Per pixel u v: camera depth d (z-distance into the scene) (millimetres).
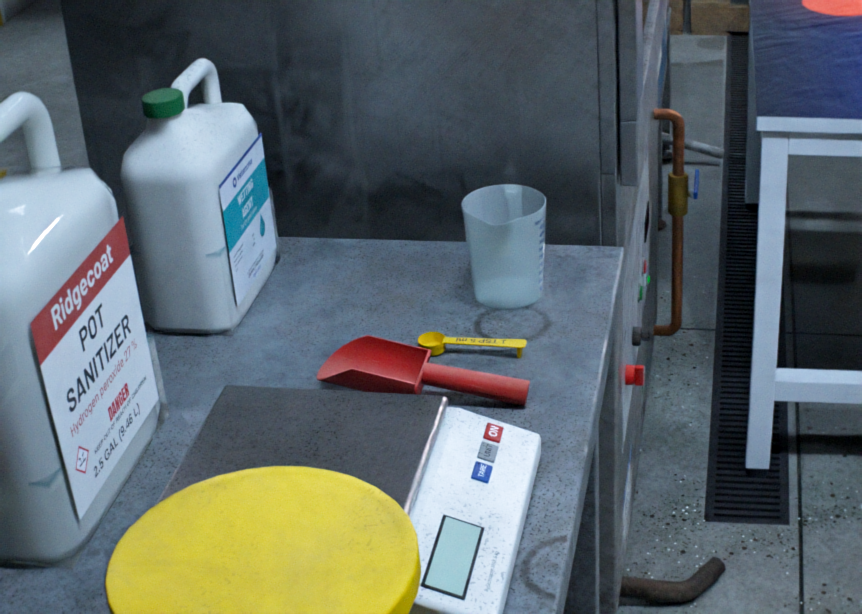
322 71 1742
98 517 1223
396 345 1397
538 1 1641
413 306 1549
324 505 889
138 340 1294
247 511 888
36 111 1206
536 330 1486
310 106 1770
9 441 1115
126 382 1271
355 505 887
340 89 1750
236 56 1754
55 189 1175
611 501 1989
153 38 1763
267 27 1726
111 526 1233
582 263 1611
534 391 1383
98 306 1206
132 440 1289
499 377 1355
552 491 1238
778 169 2314
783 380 2519
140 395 1303
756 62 2490
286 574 831
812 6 2769
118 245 1242
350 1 1687
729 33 4895
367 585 818
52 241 1129
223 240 1478
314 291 1596
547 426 1328
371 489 896
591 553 1803
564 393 1376
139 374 1299
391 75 1727
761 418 2566
